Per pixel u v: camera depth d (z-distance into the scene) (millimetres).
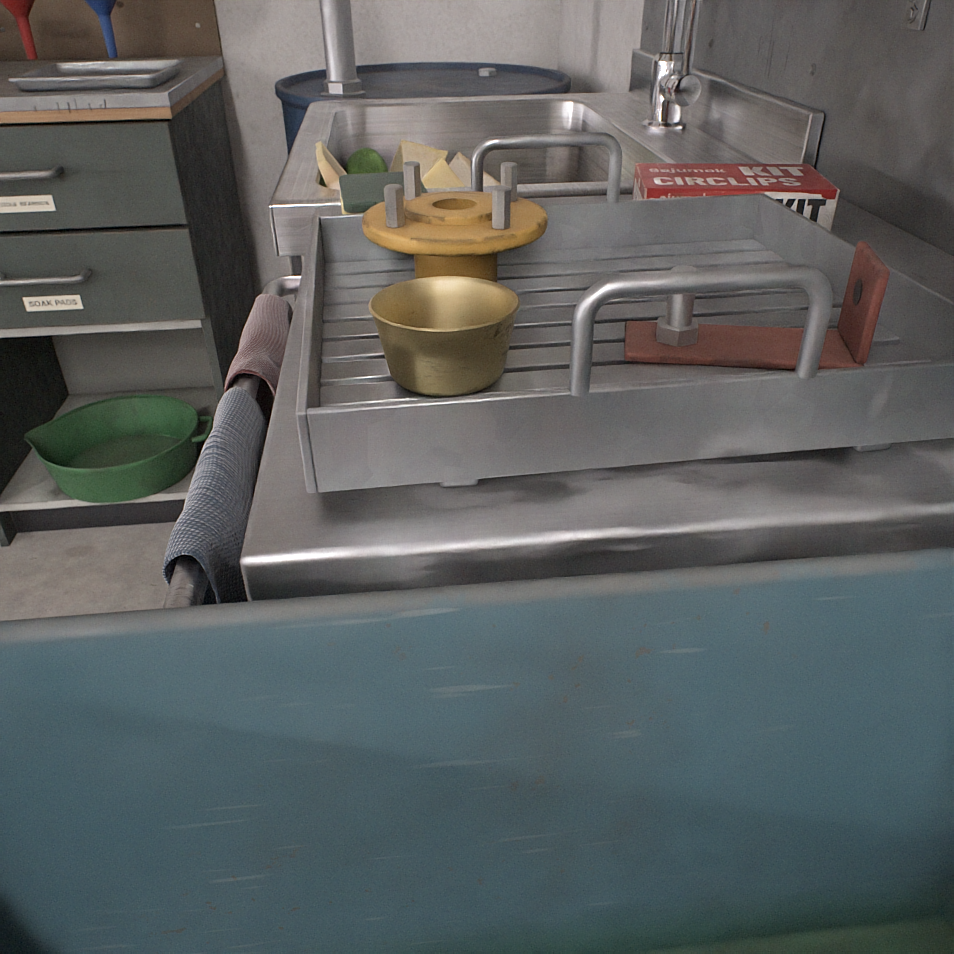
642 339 409
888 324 428
